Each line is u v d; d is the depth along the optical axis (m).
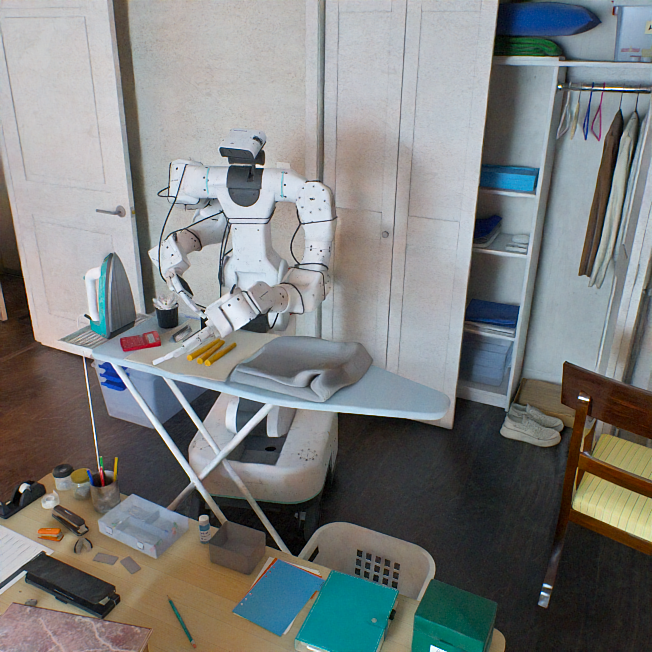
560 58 2.771
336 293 3.216
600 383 1.834
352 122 2.864
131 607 1.632
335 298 3.229
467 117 2.646
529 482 2.845
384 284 3.075
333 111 2.876
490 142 3.293
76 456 2.981
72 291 3.746
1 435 3.132
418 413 1.660
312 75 2.810
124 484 2.797
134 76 3.220
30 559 1.776
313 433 2.501
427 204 2.851
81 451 3.018
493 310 3.446
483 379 3.532
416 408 1.678
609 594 2.267
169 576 1.728
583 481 2.175
